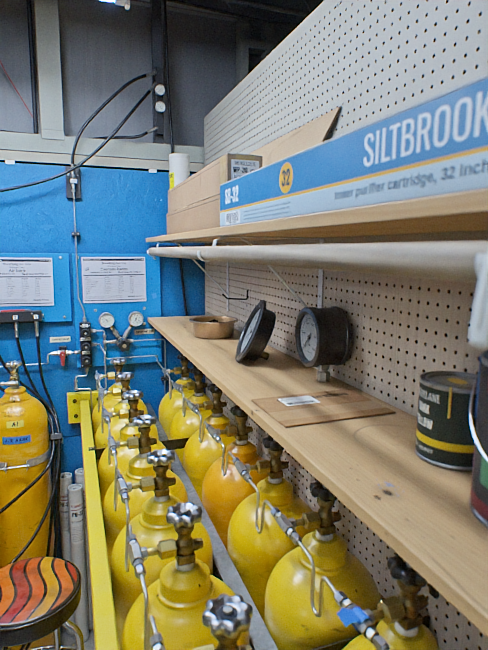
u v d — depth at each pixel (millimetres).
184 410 1756
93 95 2248
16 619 1462
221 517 1370
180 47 2334
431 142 486
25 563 1717
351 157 620
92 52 2209
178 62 2338
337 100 1156
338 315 1130
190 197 1524
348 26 1098
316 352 1106
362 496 630
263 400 1018
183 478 1592
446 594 470
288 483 1210
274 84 1496
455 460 704
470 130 439
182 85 2363
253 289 1748
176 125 2393
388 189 553
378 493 639
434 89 853
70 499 2186
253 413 964
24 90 2152
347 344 1115
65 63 2181
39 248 2112
